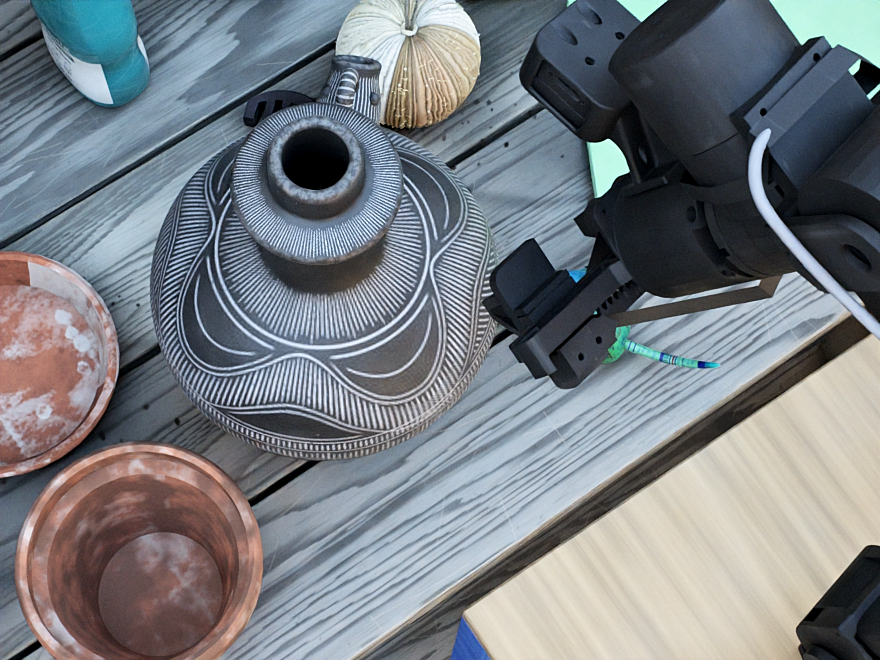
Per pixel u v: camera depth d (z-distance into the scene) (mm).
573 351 714
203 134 1099
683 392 1055
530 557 1637
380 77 1042
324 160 837
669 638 1050
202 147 1096
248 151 819
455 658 1208
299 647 996
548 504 1029
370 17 1047
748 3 615
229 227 896
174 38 1120
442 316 900
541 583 1058
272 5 1130
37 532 919
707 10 612
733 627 1054
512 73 1121
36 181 1084
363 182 810
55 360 1039
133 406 1039
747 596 1061
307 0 1133
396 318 887
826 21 1130
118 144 1094
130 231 1076
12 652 989
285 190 788
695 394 1055
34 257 1036
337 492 1027
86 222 1076
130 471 940
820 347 1712
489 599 1054
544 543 1642
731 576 1064
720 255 683
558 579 1060
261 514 1021
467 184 1094
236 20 1126
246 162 817
